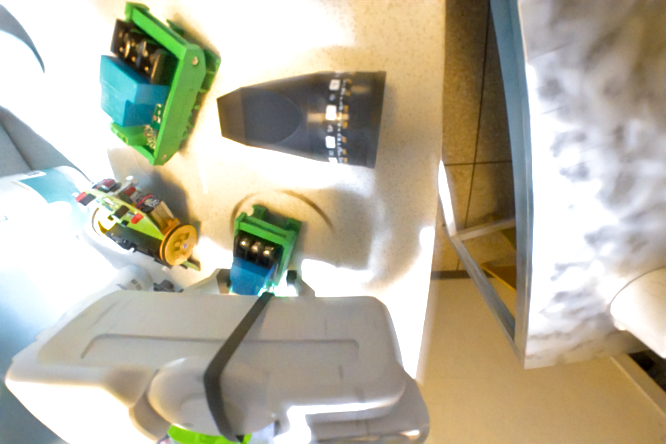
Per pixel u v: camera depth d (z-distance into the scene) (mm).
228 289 173
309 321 122
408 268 180
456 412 615
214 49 122
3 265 138
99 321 102
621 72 185
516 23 191
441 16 98
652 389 521
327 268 195
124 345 95
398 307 205
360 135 92
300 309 130
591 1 164
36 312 215
